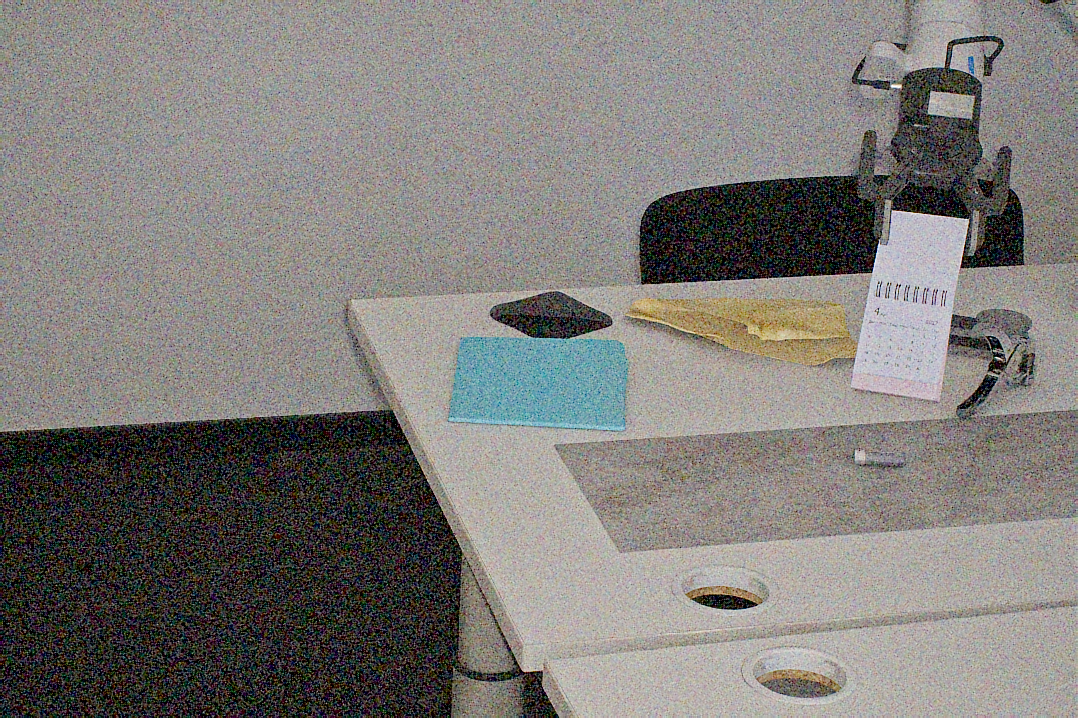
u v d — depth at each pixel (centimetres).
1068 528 241.4
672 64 411.0
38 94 388.4
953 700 209.2
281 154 401.2
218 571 380.6
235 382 414.2
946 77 231.5
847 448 255.6
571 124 410.9
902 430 260.3
